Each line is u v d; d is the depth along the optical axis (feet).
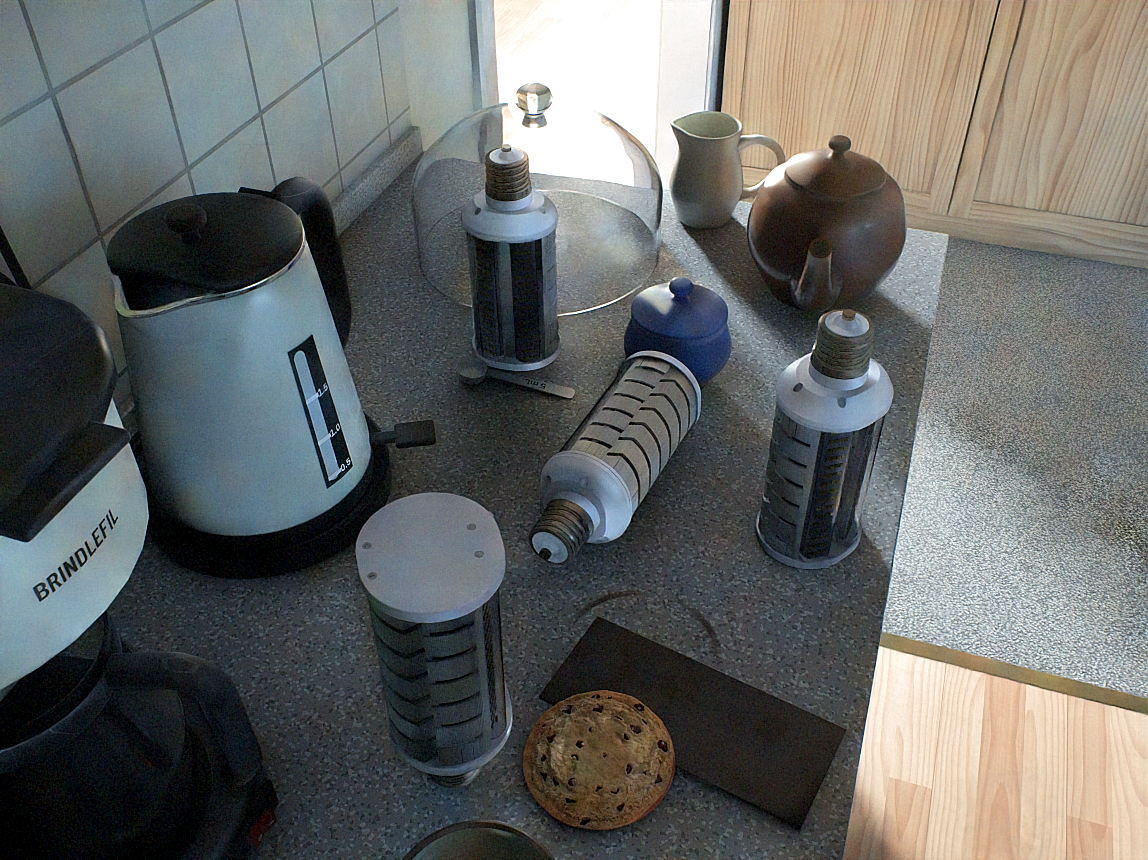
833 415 2.172
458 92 4.369
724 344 2.846
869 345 2.153
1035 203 8.779
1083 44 7.924
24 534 1.159
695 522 2.573
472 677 1.717
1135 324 8.335
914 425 2.834
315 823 1.997
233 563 2.405
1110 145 8.304
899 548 6.590
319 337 2.292
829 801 2.022
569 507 2.356
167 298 2.442
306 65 3.247
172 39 2.667
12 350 1.375
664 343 2.784
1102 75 8.012
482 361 2.986
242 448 2.268
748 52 8.783
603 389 2.958
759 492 2.648
